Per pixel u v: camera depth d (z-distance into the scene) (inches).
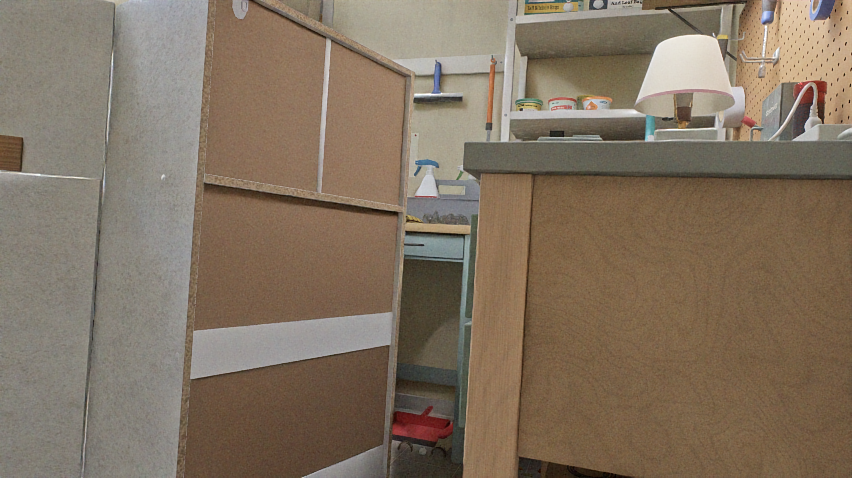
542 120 79.26
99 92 43.07
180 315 36.63
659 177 24.31
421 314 99.31
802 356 22.39
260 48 40.85
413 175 100.44
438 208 87.40
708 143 22.85
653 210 24.35
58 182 42.62
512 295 25.80
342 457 50.32
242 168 40.02
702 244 23.68
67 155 42.30
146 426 38.42
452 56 99.03
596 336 24.93
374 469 54.01
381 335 53.98
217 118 38.15
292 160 43.87
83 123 42.68
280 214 43.11
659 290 24.16
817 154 21.61
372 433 53.75
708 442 23.37
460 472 73.83
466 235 77.70
